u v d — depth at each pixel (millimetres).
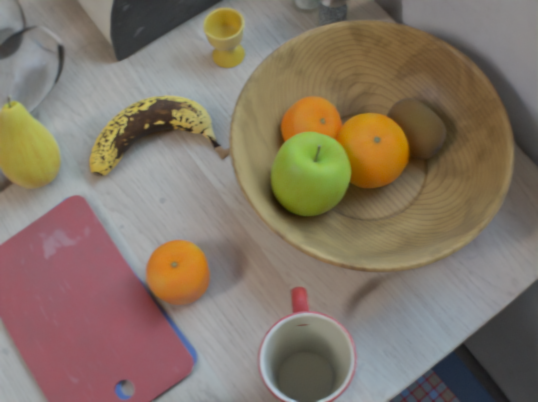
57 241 661
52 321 626
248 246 660
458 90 664
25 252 657
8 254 656
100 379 601
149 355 610
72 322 625
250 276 647
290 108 659
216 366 612
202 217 675
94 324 624
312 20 774
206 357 616
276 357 562
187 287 600
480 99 644
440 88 678
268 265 651
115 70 755
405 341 615
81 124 726
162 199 685
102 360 609
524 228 657
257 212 587
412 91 693
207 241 664
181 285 599
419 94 691
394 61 690
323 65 691
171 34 773
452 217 623
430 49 666
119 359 609
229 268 651
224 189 687
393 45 680
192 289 603
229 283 645
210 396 600
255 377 606
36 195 692
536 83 632
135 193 689
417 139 643
